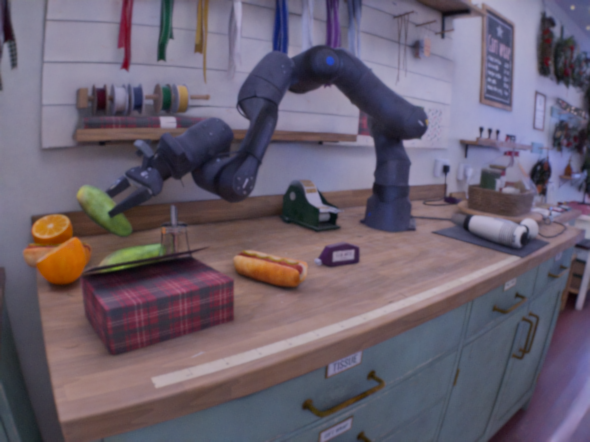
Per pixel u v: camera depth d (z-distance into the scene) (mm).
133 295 521
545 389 1739
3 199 874
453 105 1884
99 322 505
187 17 1037
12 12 779
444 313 749
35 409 1005
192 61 1078
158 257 607
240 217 1283
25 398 871
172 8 937
